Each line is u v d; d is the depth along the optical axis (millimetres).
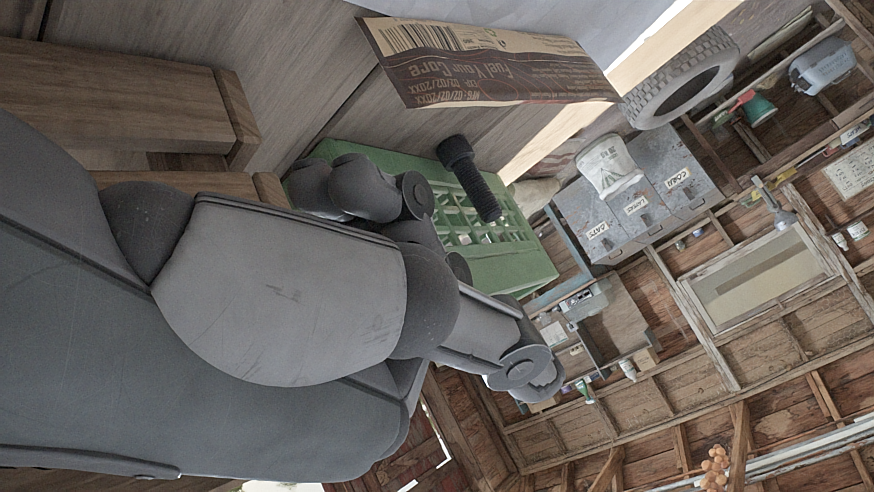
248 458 67
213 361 59
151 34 171
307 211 120
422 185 124
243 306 59
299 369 66
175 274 56
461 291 92
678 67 1782
